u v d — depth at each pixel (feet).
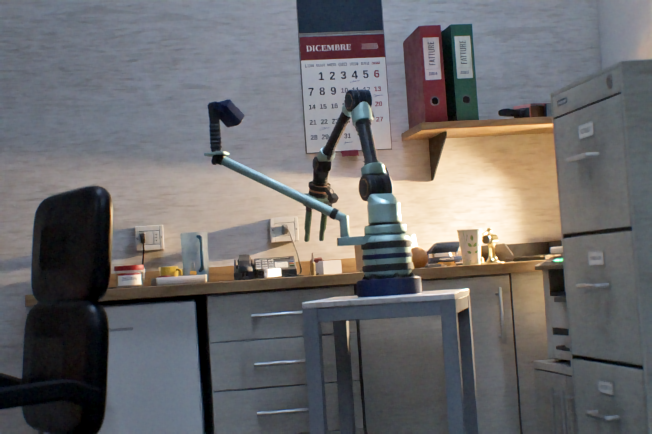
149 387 12.202
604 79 9.449
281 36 14.379
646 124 9.129
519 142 14.721
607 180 9.503
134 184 14.024
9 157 13.840
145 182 14.044
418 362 12.586
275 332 12.392
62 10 14.028
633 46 13.989
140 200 14.023
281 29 14.384
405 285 11.017
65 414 9.387
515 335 12.770
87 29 14.055
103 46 14.070
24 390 8.690
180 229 14.069
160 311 12.264
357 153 14.360
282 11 14.399
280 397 12.359
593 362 10.014
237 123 11.658
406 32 14.601
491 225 14.607
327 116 14.378
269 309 12.397
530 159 14.727
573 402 11.459
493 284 12.752
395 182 14.469
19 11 13.956
